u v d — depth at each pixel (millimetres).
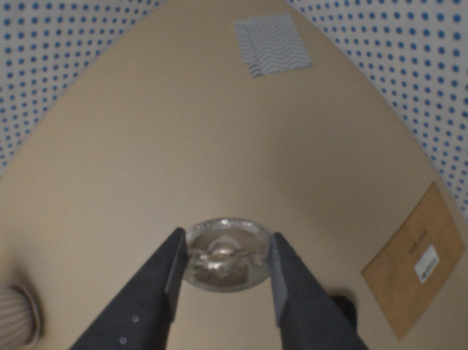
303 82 468
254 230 139
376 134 447
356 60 465
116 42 496
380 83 446
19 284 361
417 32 290
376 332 372
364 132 448
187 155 441
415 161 436
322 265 402
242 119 453
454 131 332
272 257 118
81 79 479
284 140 445
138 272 89
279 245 114
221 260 90
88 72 482
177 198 427
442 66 285
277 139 445
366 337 371
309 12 480
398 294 382
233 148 443
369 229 412
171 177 434
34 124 450
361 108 458
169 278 90
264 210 422
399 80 393
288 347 75
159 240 413
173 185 431
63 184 433
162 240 413
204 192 428
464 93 272
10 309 294
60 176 436
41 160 443
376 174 432
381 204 420
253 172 434
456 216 411
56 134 454
